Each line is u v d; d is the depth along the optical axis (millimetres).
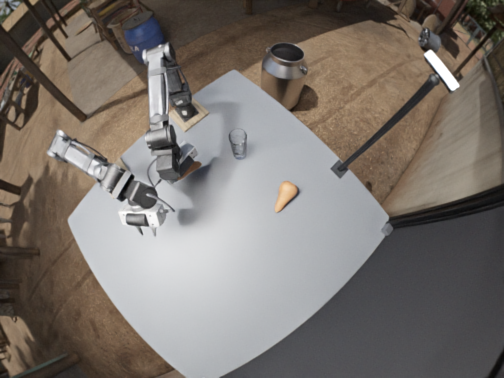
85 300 1397
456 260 290
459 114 1021
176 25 2114
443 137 1176
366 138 1710
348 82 1851
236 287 760
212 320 730
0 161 1803
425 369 138
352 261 773
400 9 2341
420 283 371
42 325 1228
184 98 759
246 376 566
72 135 1772
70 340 1246
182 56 1942
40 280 1395
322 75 1862
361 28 2148
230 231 806
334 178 846
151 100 495
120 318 1381
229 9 2181
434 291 298
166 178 586
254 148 874
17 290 1296
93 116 1809
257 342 707
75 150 432
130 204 525
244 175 850
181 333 713
